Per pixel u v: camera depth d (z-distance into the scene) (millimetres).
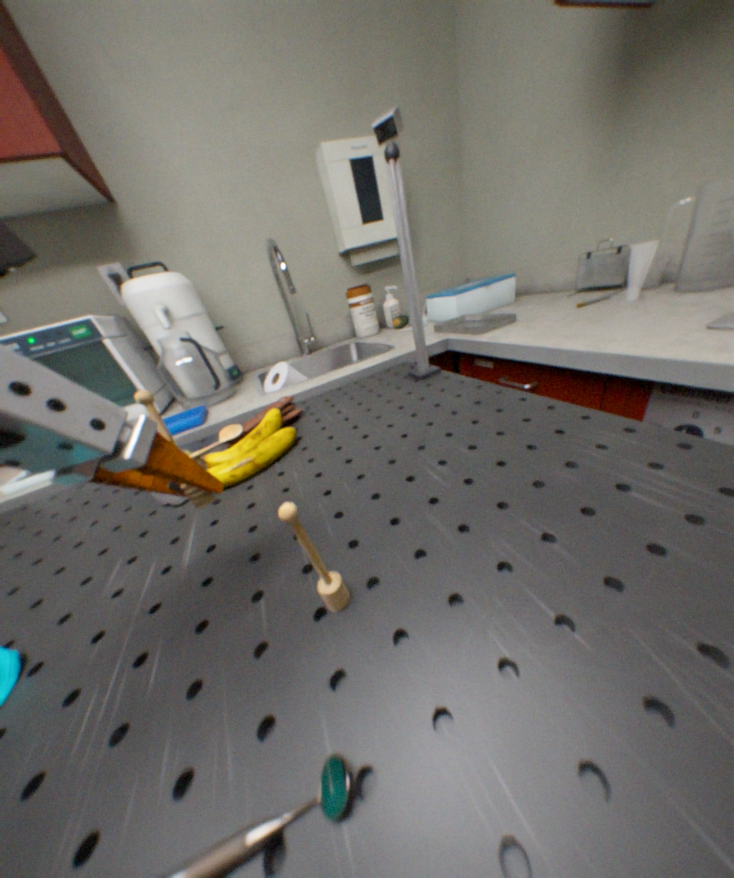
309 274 1181
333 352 1215
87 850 156
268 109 939
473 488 313
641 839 117
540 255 1125
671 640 167
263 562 294
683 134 704
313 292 1215
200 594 278
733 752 129
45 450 161
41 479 627
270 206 1040
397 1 966
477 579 225
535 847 121
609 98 788
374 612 223
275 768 161
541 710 155
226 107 898
